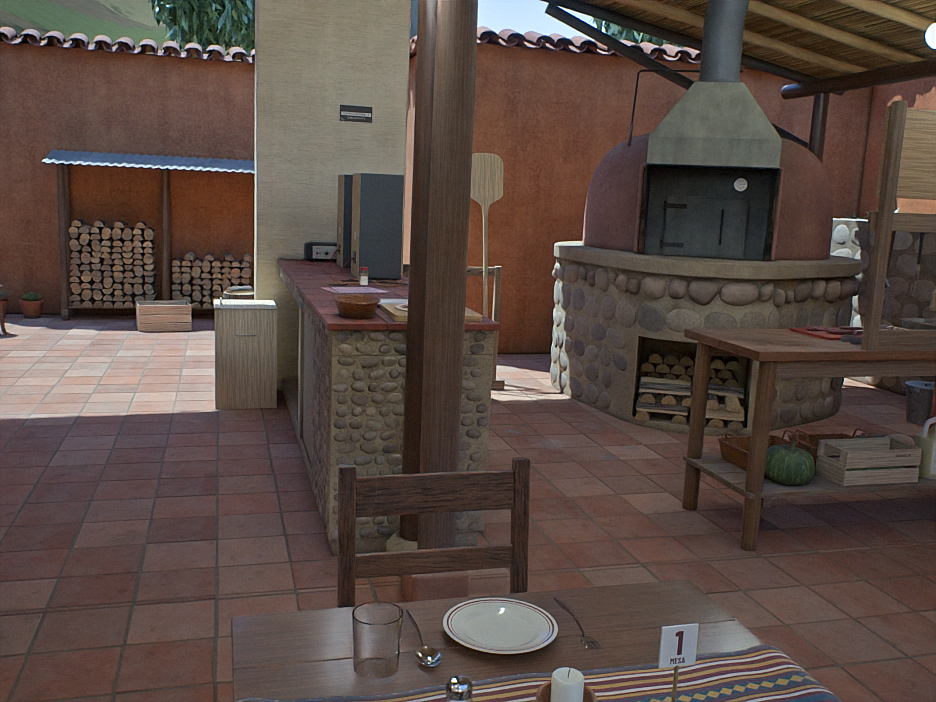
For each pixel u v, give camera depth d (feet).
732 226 19.139
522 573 6.312
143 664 8.846
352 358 11.168
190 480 14.404
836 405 21.107
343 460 11.357
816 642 9.920
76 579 10.665
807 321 19.460
